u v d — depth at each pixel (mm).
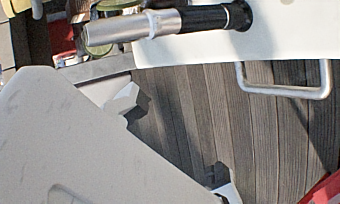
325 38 165
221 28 230
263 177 1018
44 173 57
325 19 159
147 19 186
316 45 176
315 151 736
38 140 60
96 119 84
